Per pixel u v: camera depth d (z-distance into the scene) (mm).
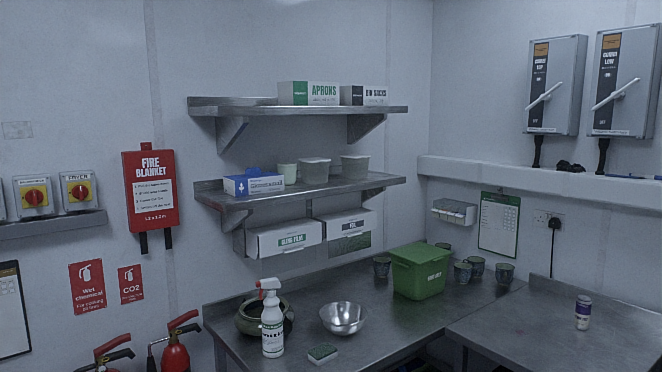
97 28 1396
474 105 2246
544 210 2008
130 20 1453
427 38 2394
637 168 1684
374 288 2052
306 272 2092
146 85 1514
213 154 1707
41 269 1395
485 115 2201
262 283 1439
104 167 1468
